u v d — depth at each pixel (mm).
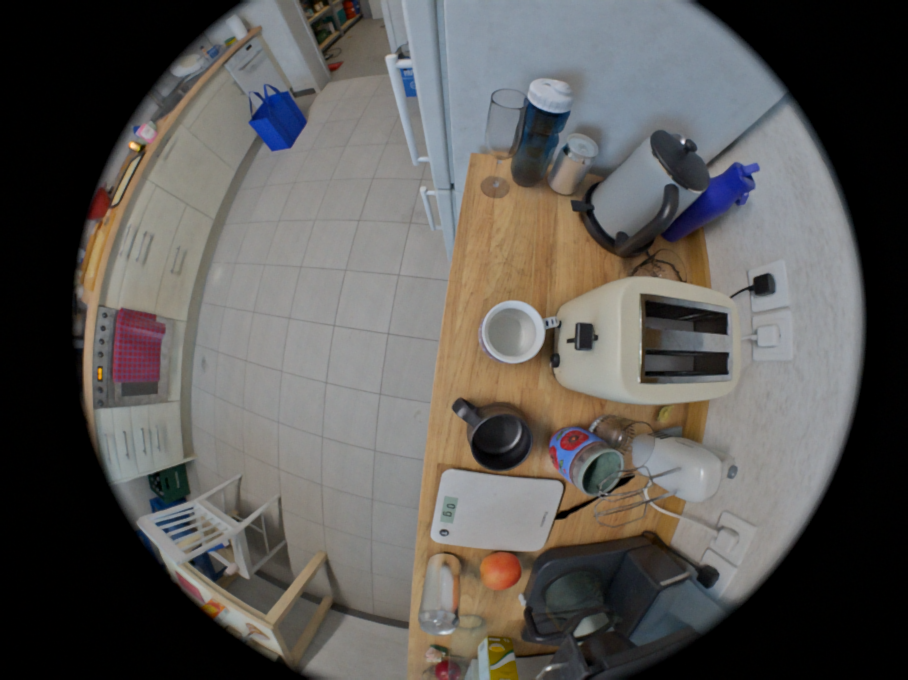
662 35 156
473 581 366
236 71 851
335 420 1264
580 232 463
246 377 1282
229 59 727
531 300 444
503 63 289
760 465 215
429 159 575
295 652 469
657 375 268
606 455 328
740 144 271
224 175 1233
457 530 370
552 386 424
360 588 1089
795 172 165
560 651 159
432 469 403
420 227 1414
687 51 160
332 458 1233
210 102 813
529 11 186
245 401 1260
